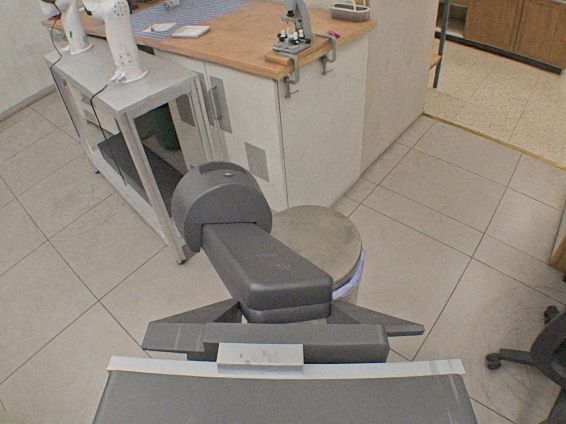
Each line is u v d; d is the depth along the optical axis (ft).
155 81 4.186
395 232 5.759
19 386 4.299
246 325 0.344
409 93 7.042
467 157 6.949
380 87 5.913
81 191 7.148
